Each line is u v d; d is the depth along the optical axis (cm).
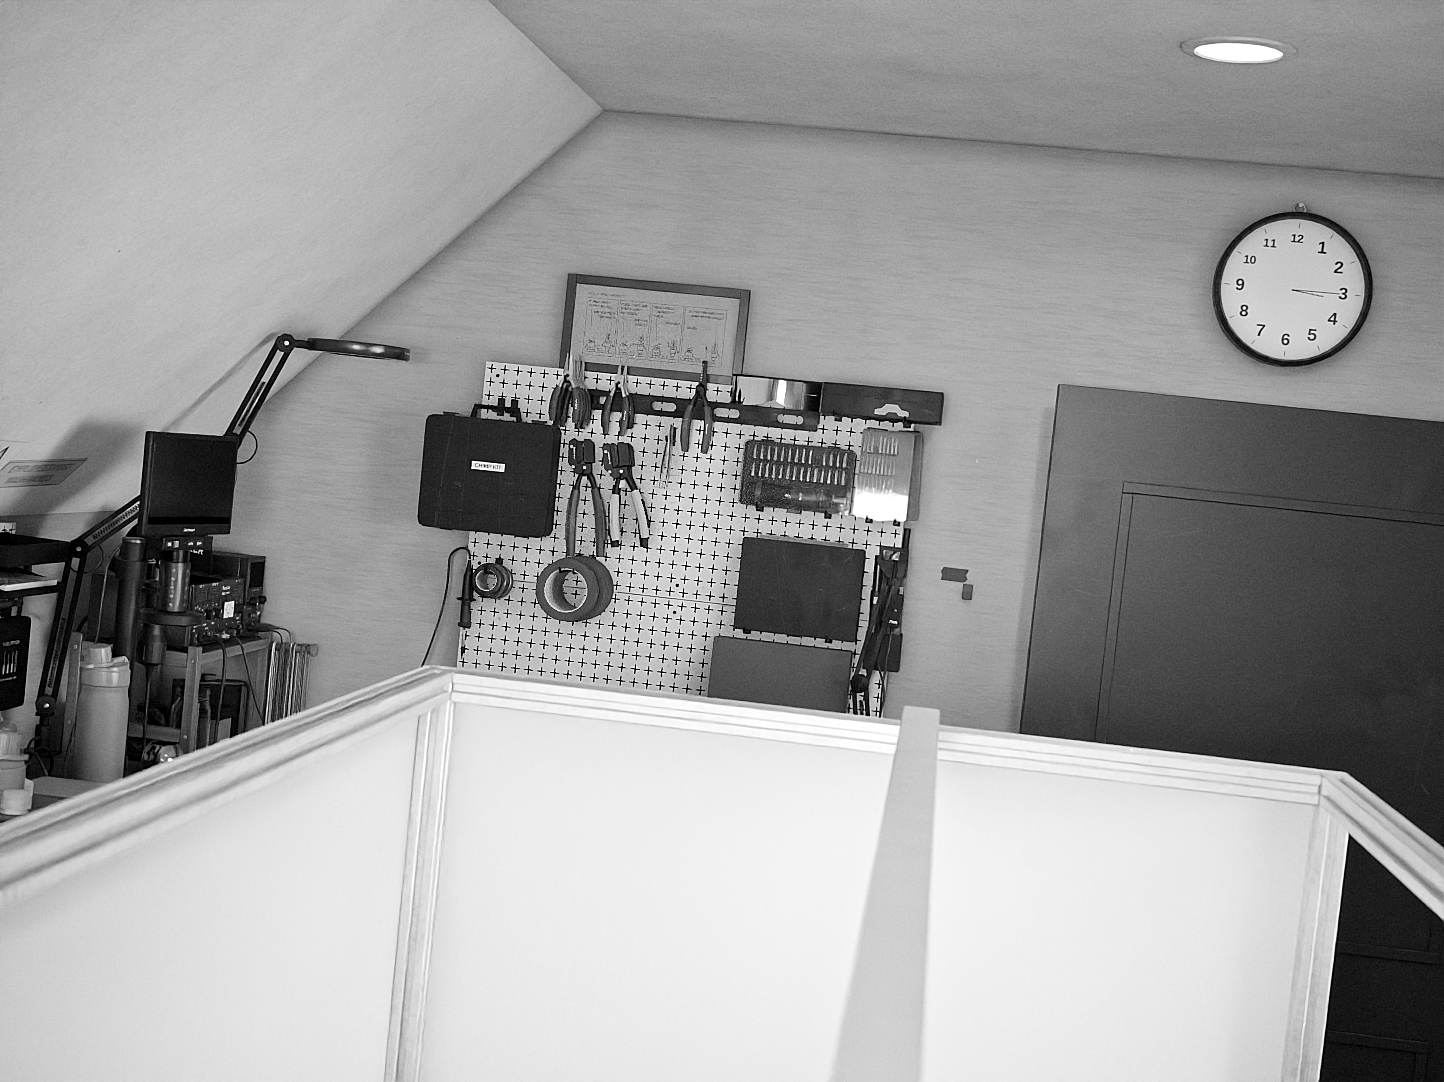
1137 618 348.9
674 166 367.2
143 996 133.0
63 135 228.2
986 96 315.6
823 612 358.8
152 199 261.1
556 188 370.3
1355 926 348.0
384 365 375.9
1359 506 344.6
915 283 362.0
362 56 268.4
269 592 380.5
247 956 153.4
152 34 222.1
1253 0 237.4
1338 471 345.1
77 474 338.5
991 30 268.1
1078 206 357.6
